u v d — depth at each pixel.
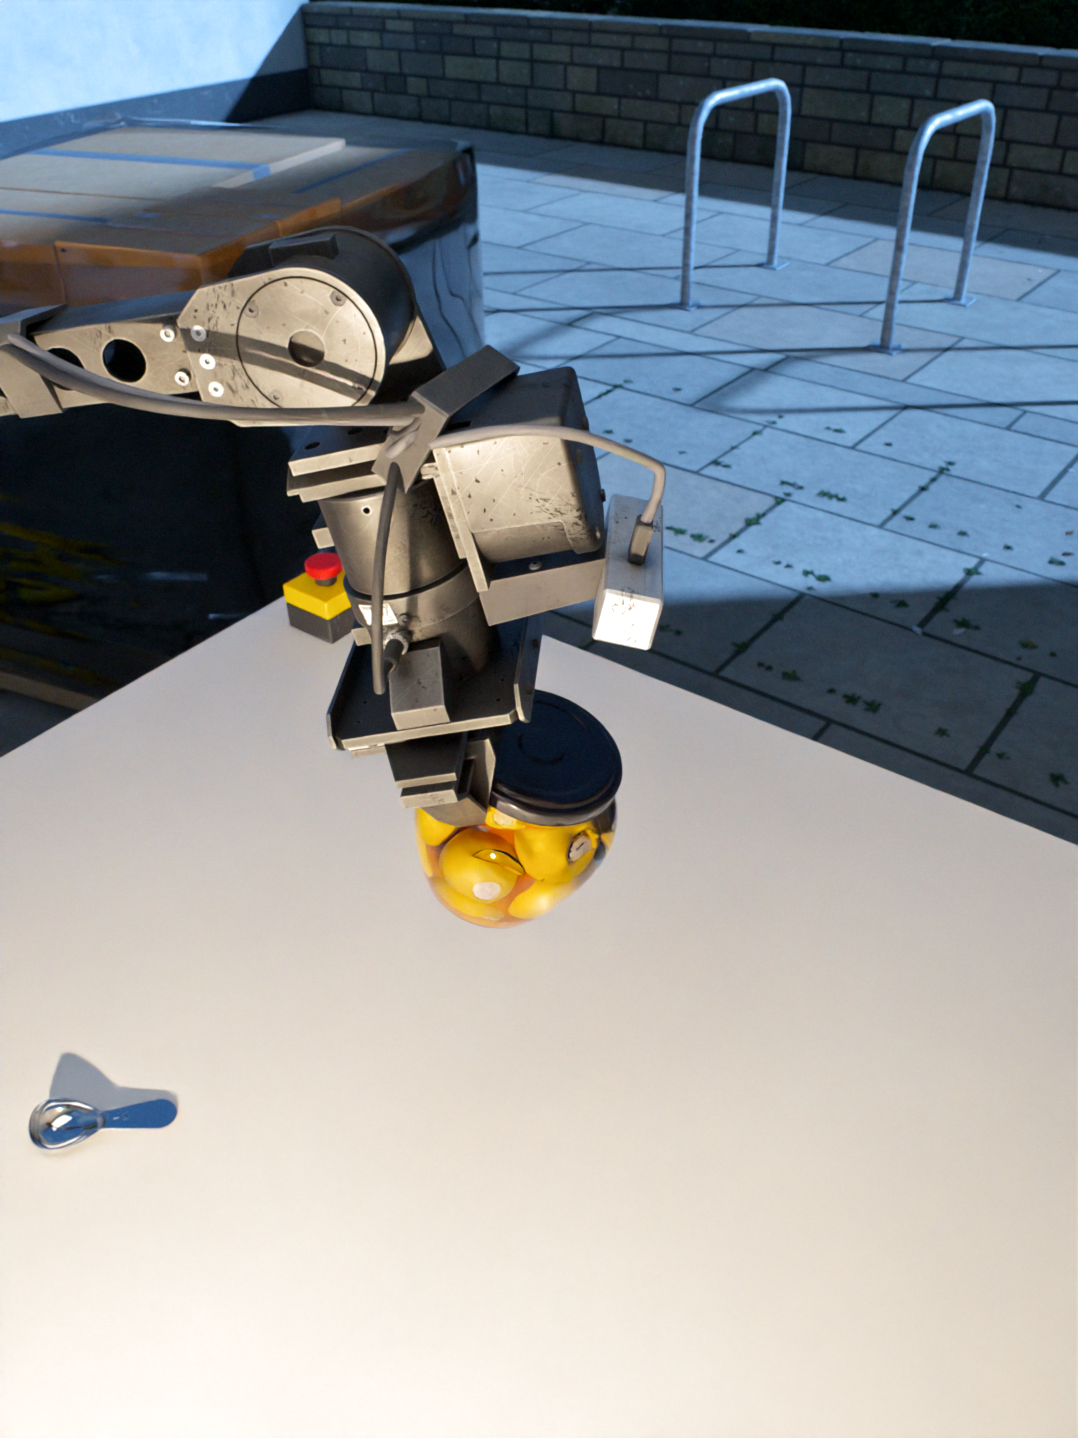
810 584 2.969
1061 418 3.842
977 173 4.563
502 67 7.897
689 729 1.139
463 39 7.974
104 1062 0.829
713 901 0.951
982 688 2.590
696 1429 0.626
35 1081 0.815
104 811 1.051
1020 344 4.430
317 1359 0.659
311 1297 0.689
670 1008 0.863
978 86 6.150
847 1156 0.761
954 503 3.333
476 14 7.818
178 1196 0.743
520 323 4.681
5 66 7.167
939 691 2.583
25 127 7.403
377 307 0.432
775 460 3.582
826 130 6.767
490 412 0.460
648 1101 0.798
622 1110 0.792
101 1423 0.631
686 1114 0.789
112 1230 0.724
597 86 7.543
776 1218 0.726
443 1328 0.674
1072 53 5.904
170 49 8.007
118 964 0.903
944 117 4.041
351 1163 0.762
